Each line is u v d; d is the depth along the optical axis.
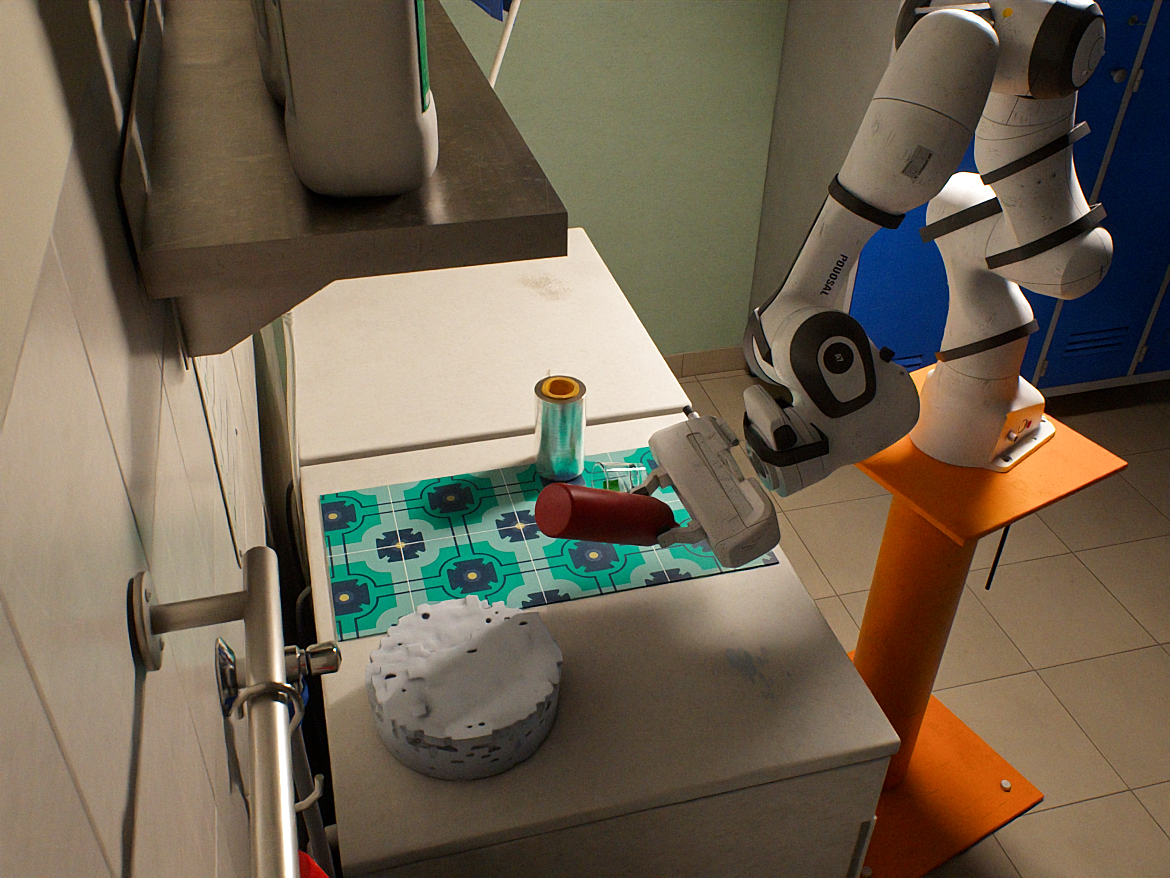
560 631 1.209
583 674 1.160
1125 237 2.674
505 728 1.018
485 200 0.680
